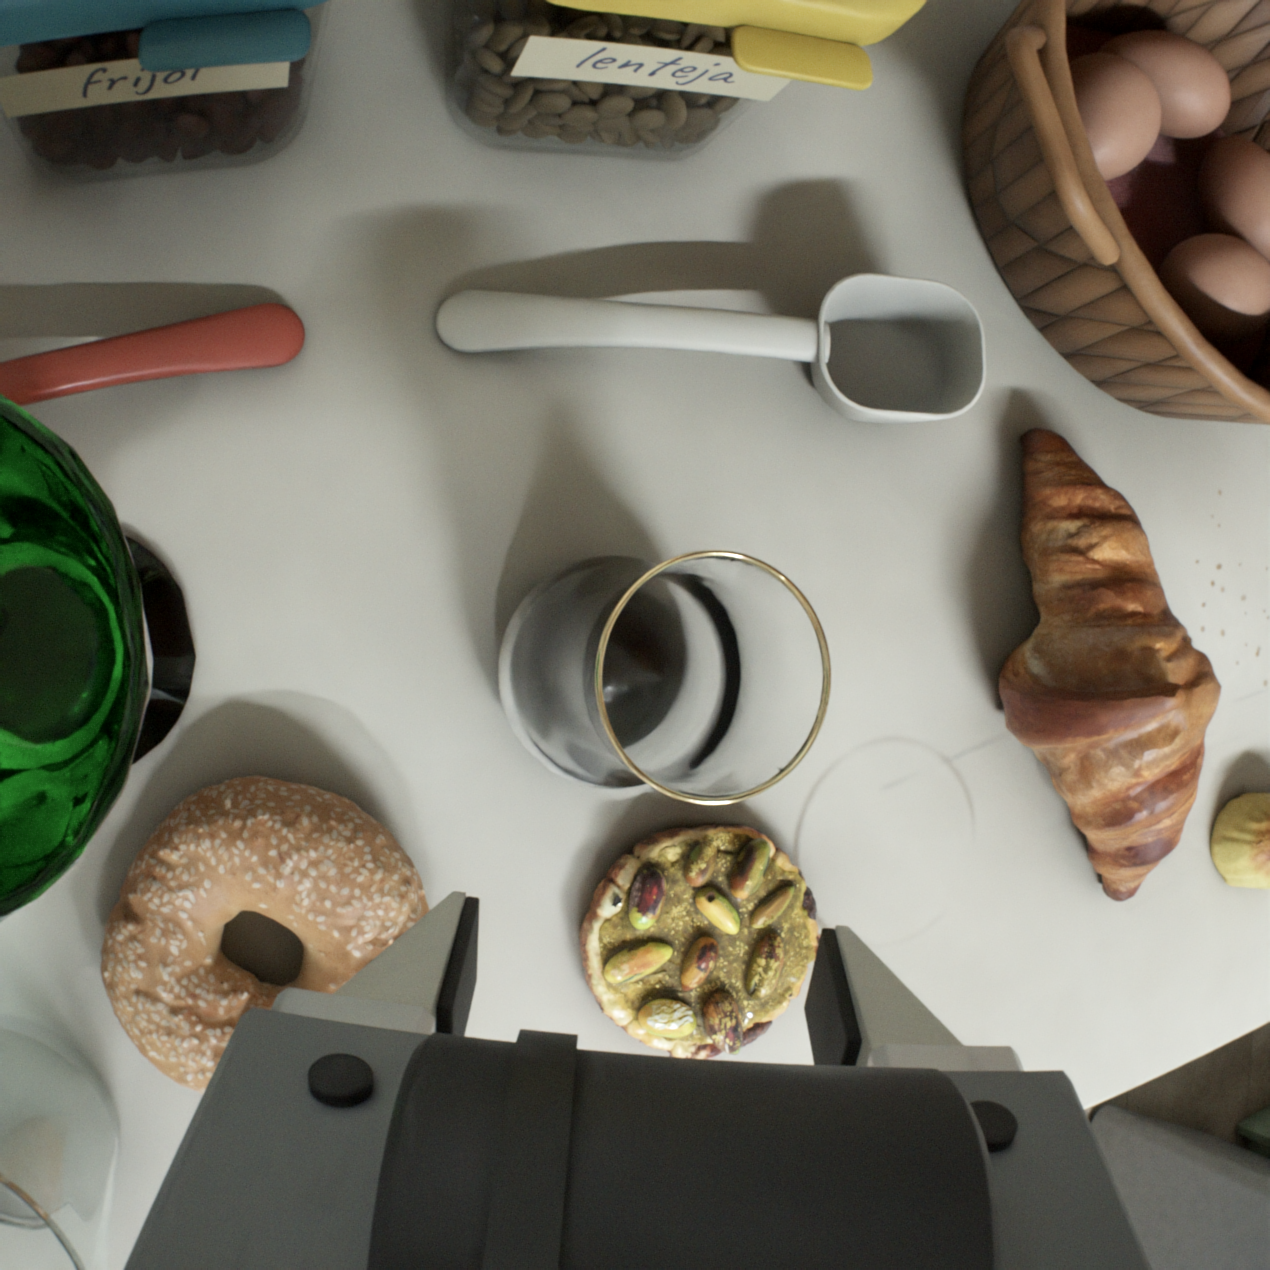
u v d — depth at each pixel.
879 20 0.208
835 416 0.329
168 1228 0.073
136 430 0.265
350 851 0.258
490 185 0.295
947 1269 0.064
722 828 0.306
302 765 0.280
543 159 0.300
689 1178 0.068
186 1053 0.244
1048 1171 0.089
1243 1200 1.131
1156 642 0.308
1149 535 0.371
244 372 0.274
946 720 0.341
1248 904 0.391
